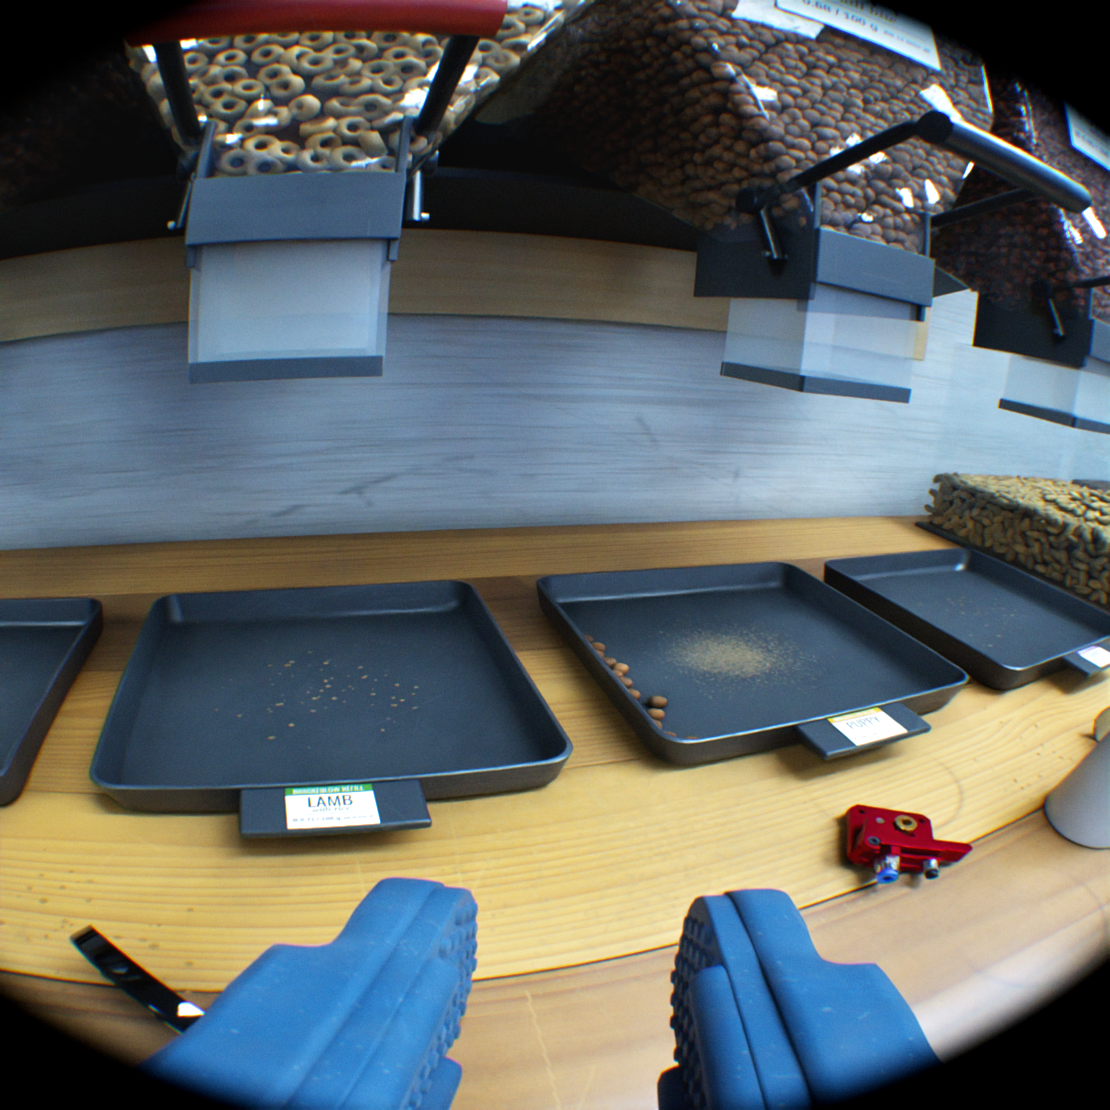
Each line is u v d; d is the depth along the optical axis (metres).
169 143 0.362
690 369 0.610
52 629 0.374
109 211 0.341
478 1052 0.136
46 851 0.196
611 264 0.521
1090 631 0.434
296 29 0.098
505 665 0.361
